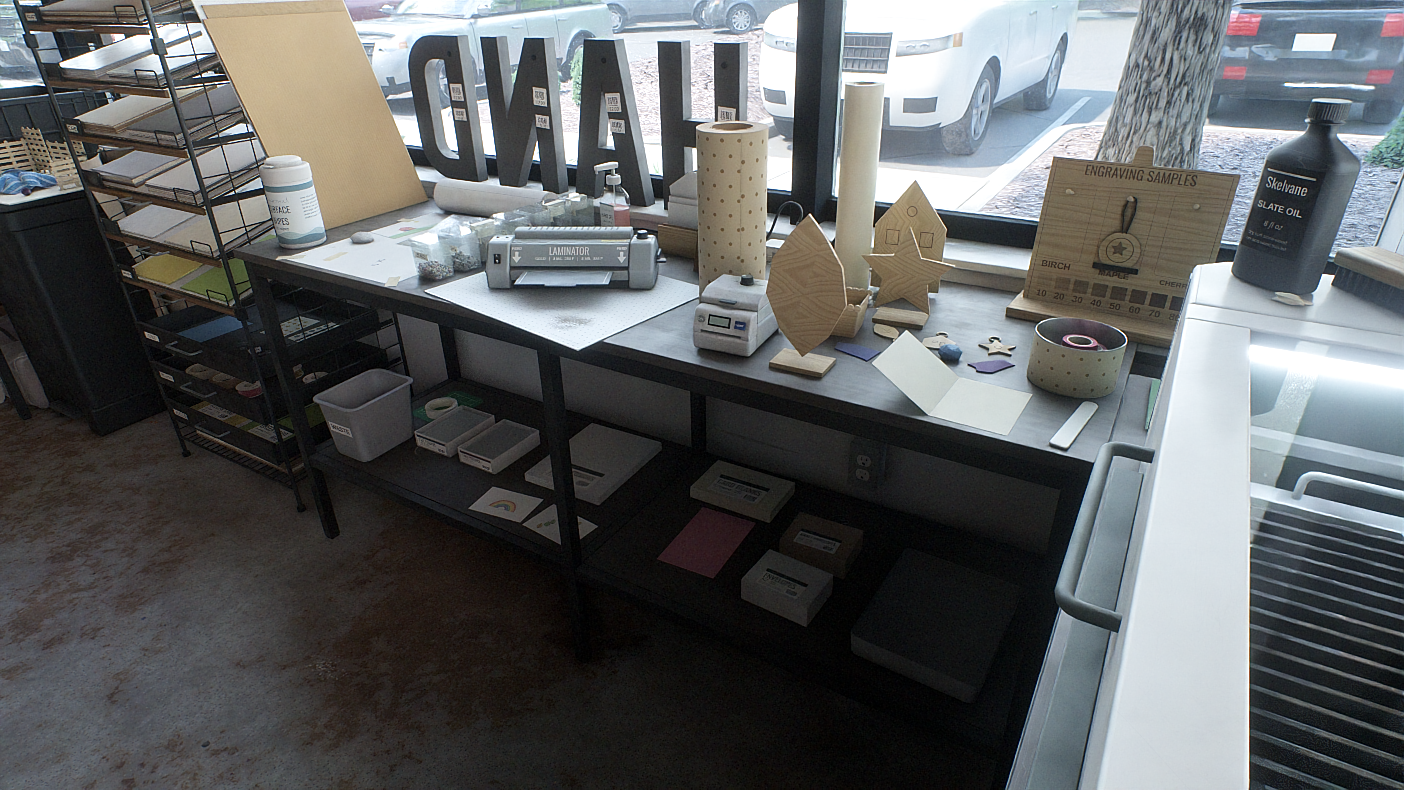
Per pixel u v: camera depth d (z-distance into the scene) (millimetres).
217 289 2188
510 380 2492
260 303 1945
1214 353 708
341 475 2094
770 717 1709
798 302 1228
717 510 1900
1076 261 1404
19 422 2930
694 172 1697
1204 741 355
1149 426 948
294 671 1848
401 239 1931
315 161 2012
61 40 3168
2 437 2835
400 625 1973
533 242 1592
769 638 1532
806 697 1754
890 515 1871
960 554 1741
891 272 1397
